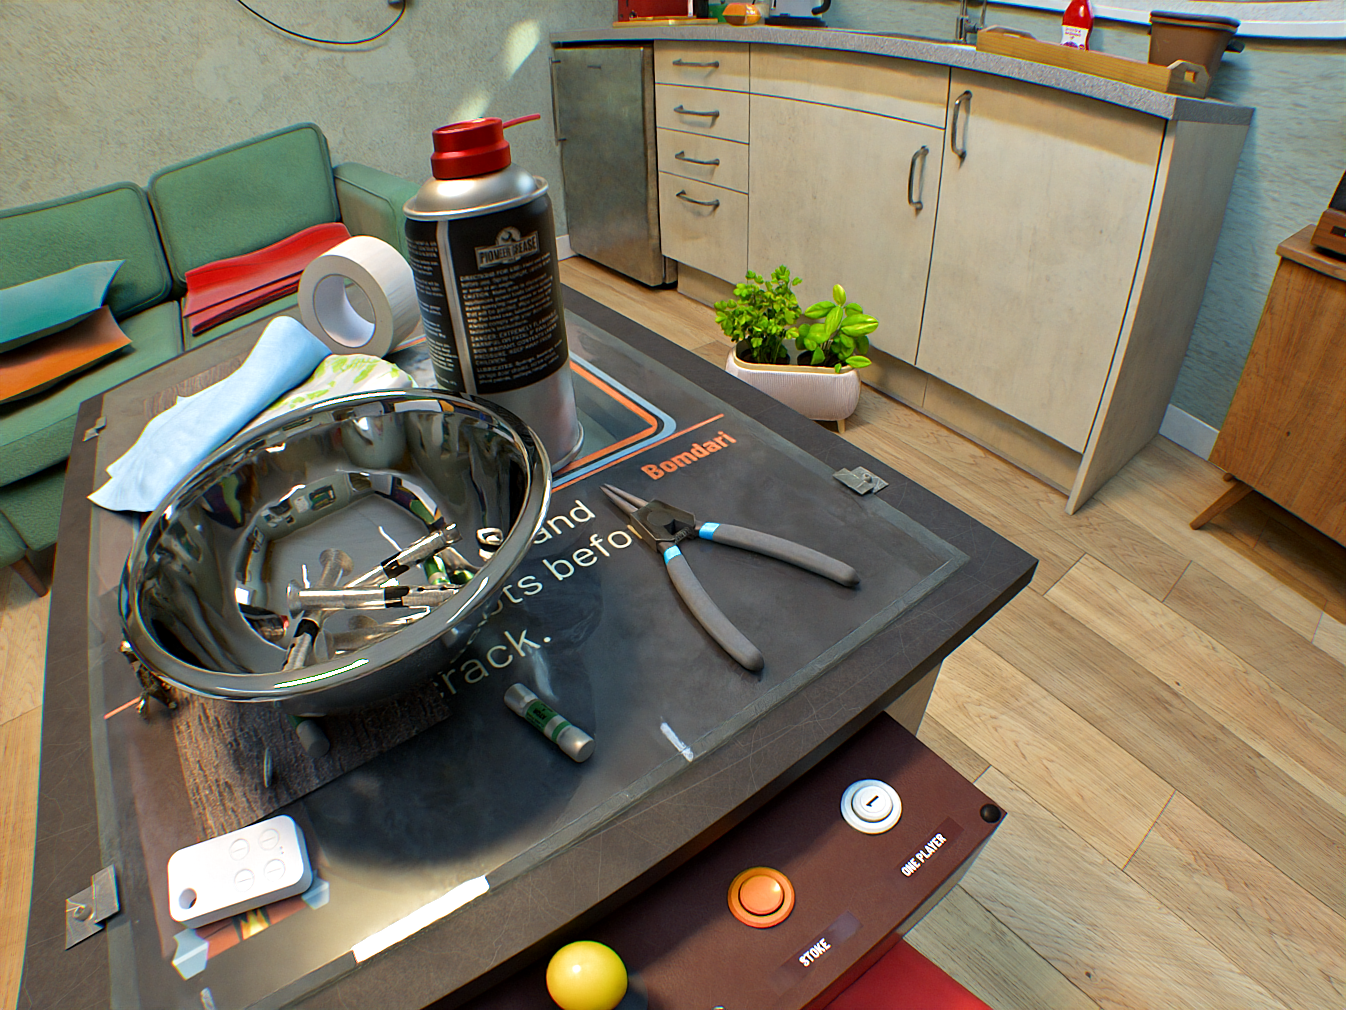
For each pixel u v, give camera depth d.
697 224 2.052
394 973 0.252
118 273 1.419
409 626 0.268
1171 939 0.768
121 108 1.411
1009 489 1.538
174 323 1.455
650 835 0.309
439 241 0.385
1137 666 1.146
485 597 0.285
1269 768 0.950
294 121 1.758
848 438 1.691
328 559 0.389
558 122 2.352
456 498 0.424
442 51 1.929
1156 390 1.507
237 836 0.278
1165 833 0.895
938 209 1.396
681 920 0.327
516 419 0.386
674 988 0.300
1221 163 1.144
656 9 2.059
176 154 1.568
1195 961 0.737
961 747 1.049
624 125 2.034
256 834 0.281
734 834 0.364
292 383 0.555
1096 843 0.901
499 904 0.281
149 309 1.537
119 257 1.403
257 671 0.342
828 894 0.336
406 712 0.352
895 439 1.688
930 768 0.390
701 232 2.055
